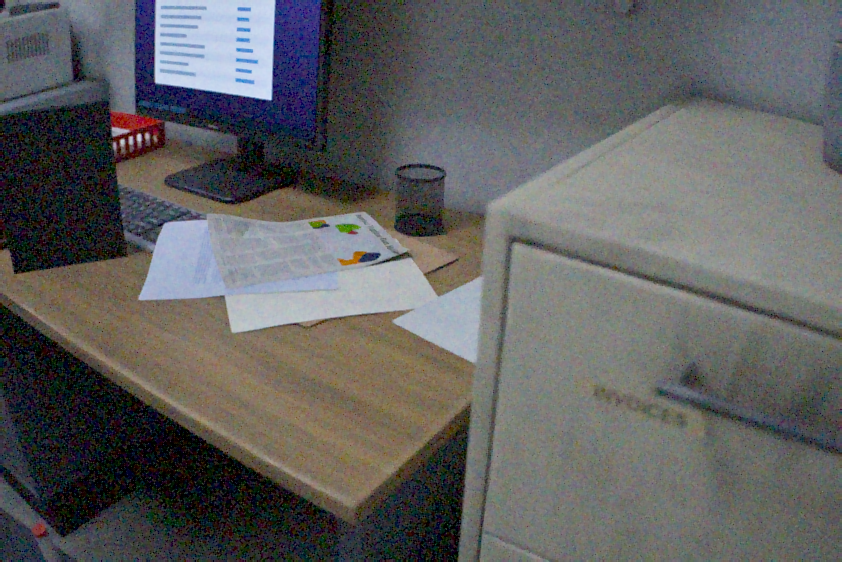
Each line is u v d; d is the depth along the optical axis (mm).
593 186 576
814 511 462
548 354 546
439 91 1212
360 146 1351
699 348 473
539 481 598
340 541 711
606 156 656
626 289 489
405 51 1218
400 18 1197
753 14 882
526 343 553
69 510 1435
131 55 1644
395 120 1285
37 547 828
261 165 1403
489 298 555
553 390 555
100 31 1686
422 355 851
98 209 1008
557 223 500
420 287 1000
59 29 1640
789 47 871
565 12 1036
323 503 645
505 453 608
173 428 1675
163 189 1334
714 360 470
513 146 1175
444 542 889
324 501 643
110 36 1668
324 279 1006
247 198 1281
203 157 1520
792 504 471
